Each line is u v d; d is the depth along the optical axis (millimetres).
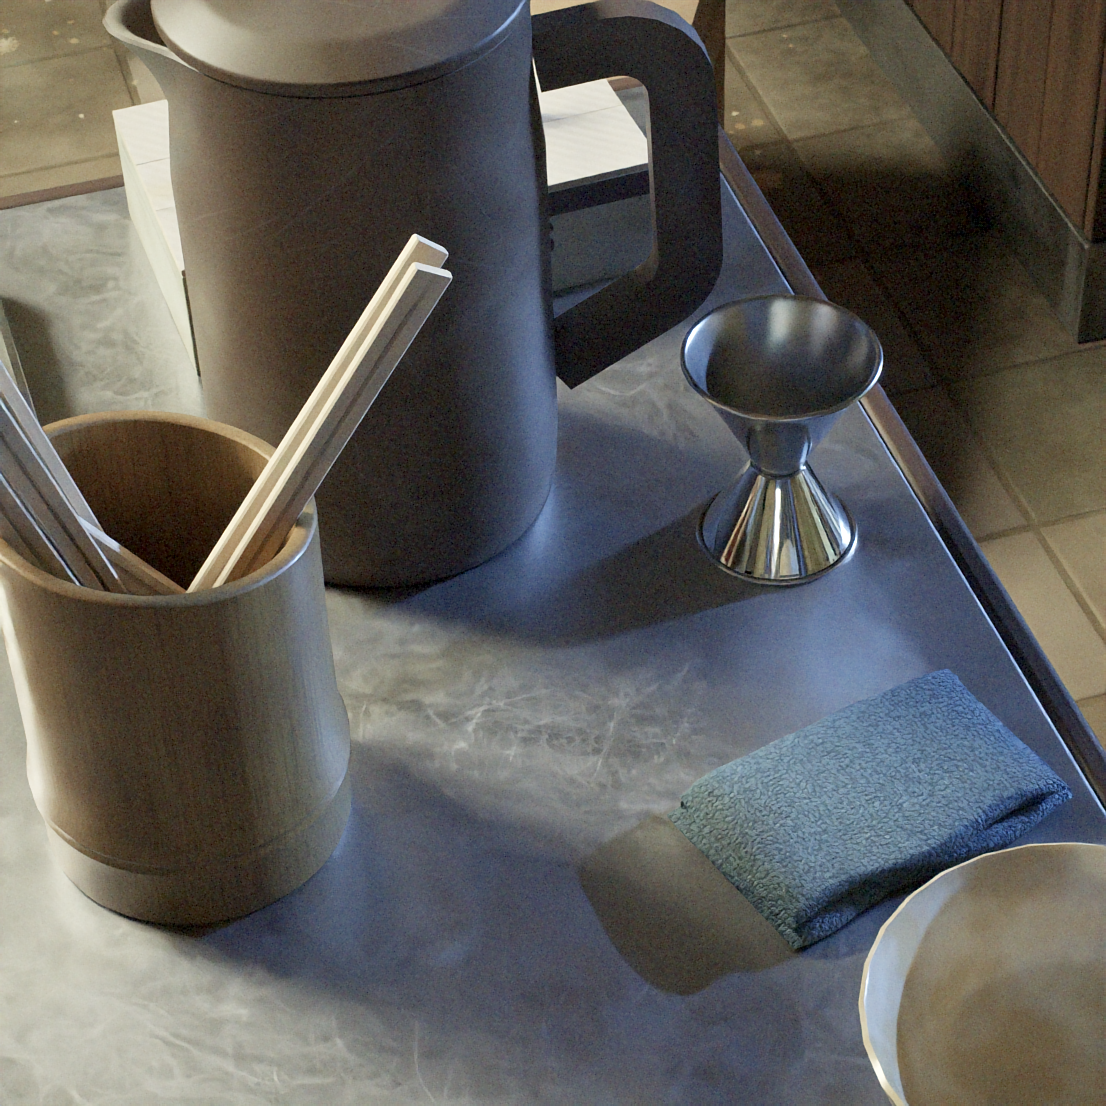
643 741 891
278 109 821
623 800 873
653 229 938
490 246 869
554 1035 806
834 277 2583
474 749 892
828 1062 795
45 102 2853
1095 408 2428
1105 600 2250
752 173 2711
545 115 1070
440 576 948
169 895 832
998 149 2571
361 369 771
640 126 1151
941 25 2650
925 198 2669
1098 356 2481
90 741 793
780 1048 799
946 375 2470
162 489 843
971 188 2659
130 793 803
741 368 936
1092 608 2245
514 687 912
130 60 2906
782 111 2790
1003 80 2533
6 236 1110
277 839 829
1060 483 2357
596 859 855
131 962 832
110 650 763
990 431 2411
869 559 951
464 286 871
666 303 947
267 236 853
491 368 900
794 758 863
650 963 824
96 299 1077
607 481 986
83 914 847
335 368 786
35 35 2950
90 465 828
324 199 839
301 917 843
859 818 843
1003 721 892
